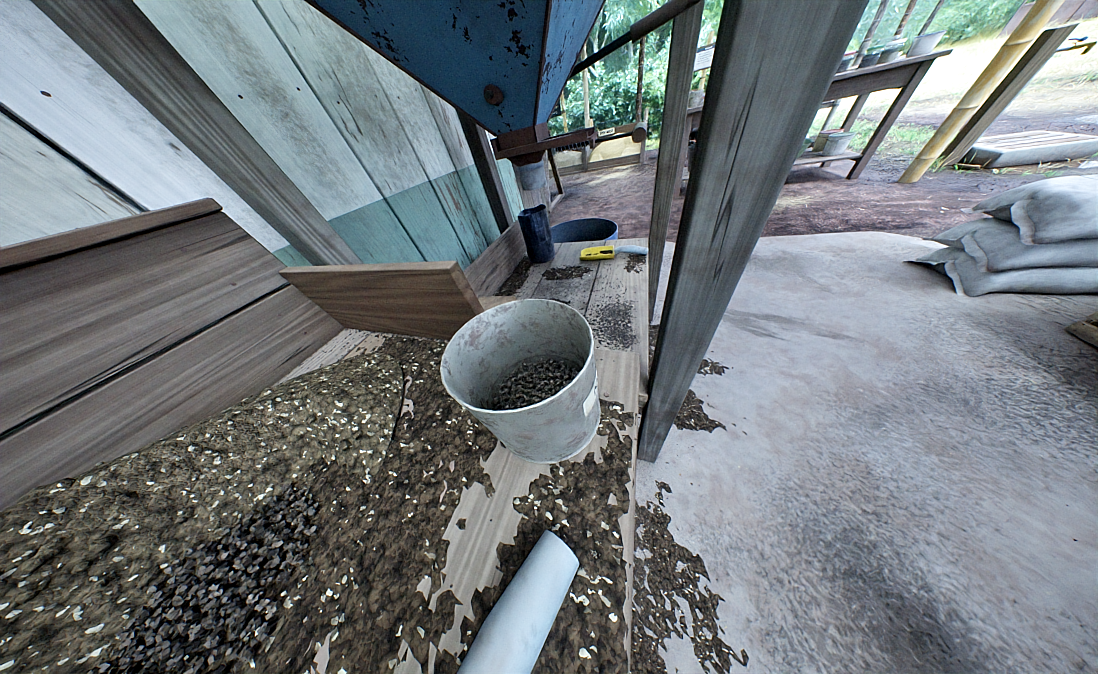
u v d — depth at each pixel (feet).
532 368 0.882
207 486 0.714
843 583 1.773
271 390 0.952
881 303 3.520
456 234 3.175
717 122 0.557
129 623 0.558
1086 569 1.623
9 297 0.725
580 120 19.633
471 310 0.986
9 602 0.500
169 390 0.990
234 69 1.375
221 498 0.725
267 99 1.500
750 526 2.088
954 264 3.466
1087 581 1.590
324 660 0.514
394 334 1.411
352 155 1.961
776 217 6.029
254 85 1.447
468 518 0.656
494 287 2.975
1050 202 2.726
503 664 0.382
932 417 2.403
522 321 0.787
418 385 1.062
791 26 0.438
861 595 1.720
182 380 1.017
